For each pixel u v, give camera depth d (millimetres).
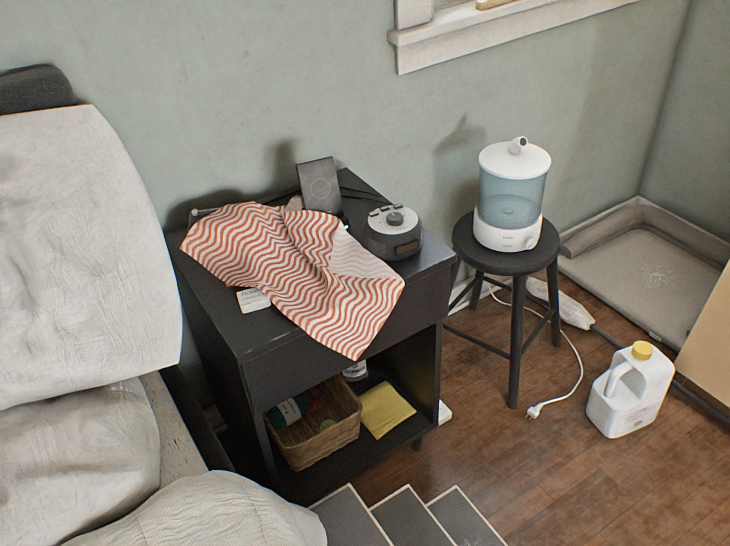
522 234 1491
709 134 1993
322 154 1422
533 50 1619
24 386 877
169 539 799
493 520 1475
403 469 1591
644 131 2122
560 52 1680
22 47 985
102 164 1003
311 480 1437
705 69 1922
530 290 2033
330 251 1191
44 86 948
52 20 988
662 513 1468
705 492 1503
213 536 812
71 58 1032
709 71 1914
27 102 945
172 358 1048
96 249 983
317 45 1268
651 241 2186
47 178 922
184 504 827
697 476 1536
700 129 2013
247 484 890
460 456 1612
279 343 1034
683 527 1439
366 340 1125
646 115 2076
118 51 1066
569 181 2033
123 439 905
